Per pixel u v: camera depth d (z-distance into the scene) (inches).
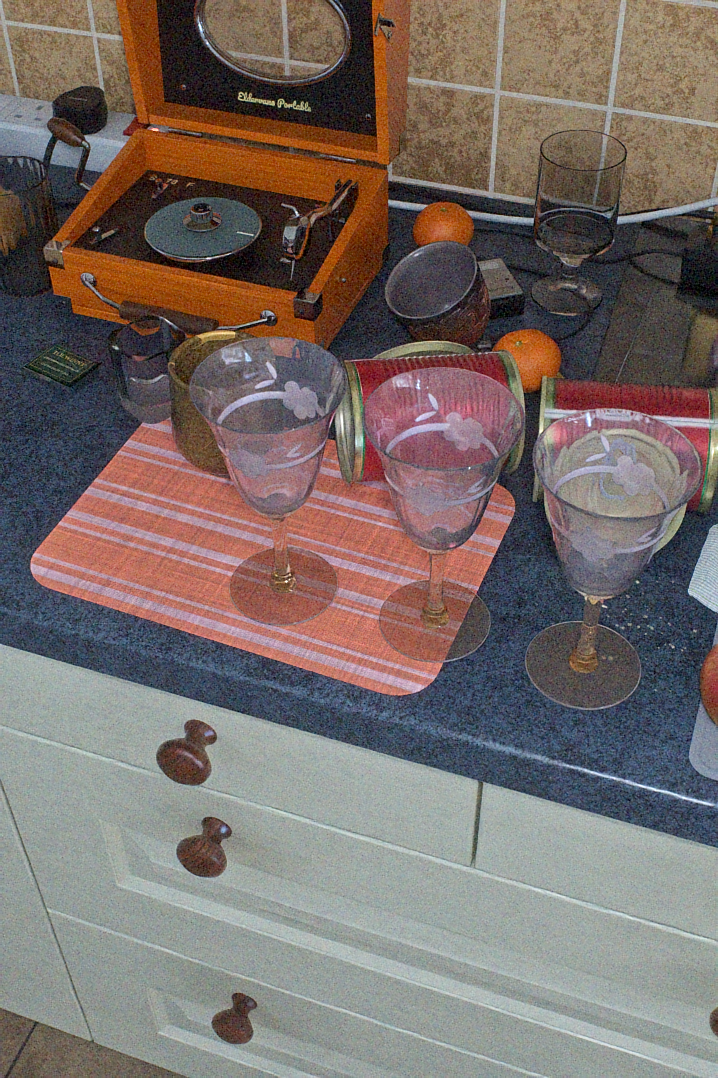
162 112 43.50
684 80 41.94
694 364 37.82
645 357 38.09
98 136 48.05
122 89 49.59
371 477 34.40
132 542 34.25
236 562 33.67
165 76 43.58
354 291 41.07
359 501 35.29
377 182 40.96
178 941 45.14
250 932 42.72
